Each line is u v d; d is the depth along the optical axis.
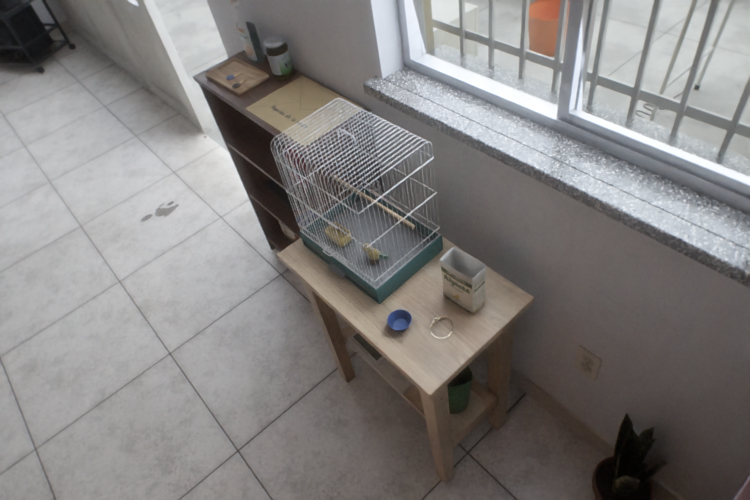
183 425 1.969
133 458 1.909
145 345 2.246
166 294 2.426
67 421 2.052
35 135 3.582
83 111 3.710
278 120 1.591
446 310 1.291
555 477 1.661
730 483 1.292
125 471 1.881
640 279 1.131
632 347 1.282
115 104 3.711
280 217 2.121
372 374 1.997
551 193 1.190
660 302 1.124
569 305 1.381
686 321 1.098
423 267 1.392
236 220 2.700
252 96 1.712
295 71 1.782
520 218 1.329
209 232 2.668
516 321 1.642
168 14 4.680
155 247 2.651
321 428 1.882
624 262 1.138
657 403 1.333
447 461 1.580
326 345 2.114
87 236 2.786
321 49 1.604
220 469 1.835
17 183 3.220
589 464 1.672
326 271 1.432
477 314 1.270
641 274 1.120
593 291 1.274
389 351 1.237
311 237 1.431
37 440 2.015
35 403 2.130
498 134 1.203
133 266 2.582
